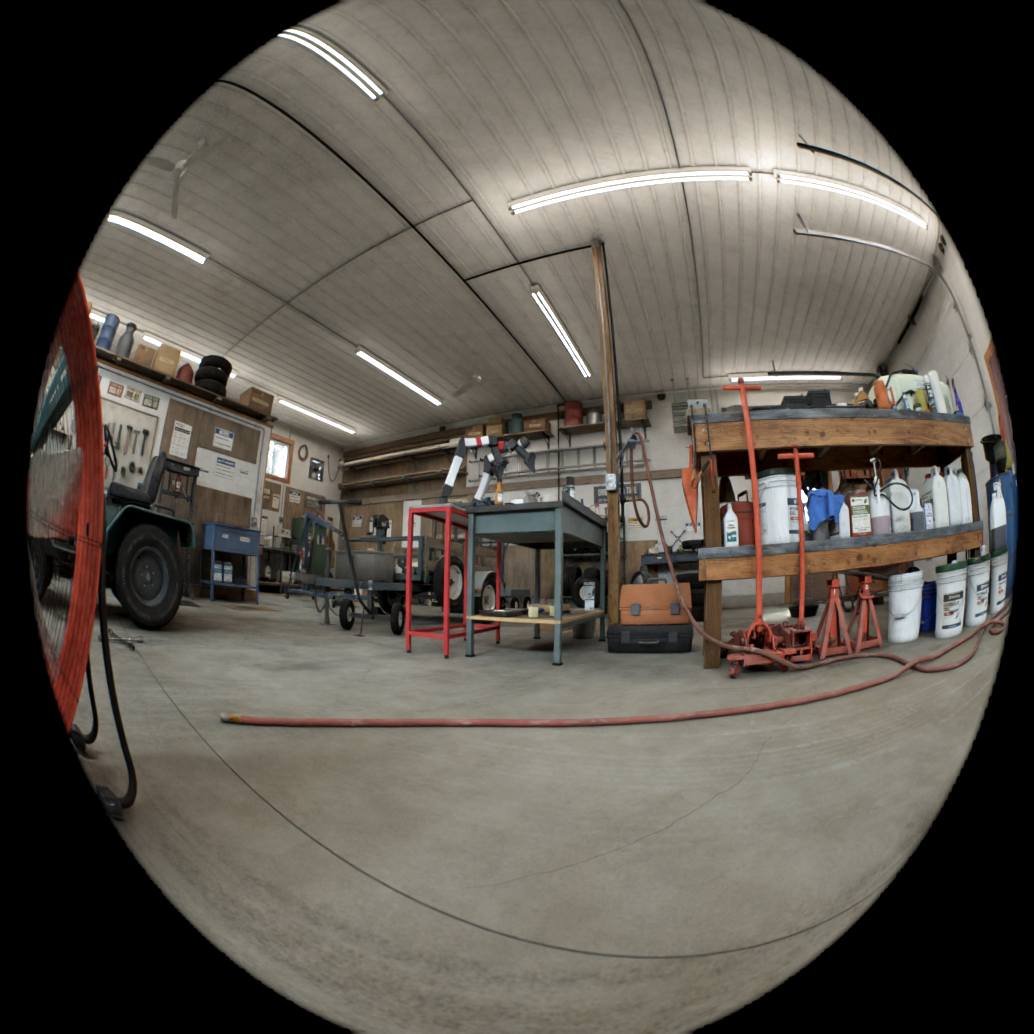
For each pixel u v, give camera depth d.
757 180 2.498
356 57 1.391
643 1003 0.167
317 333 5.387
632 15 1.073
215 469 4.512
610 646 2.725
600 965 0.256
